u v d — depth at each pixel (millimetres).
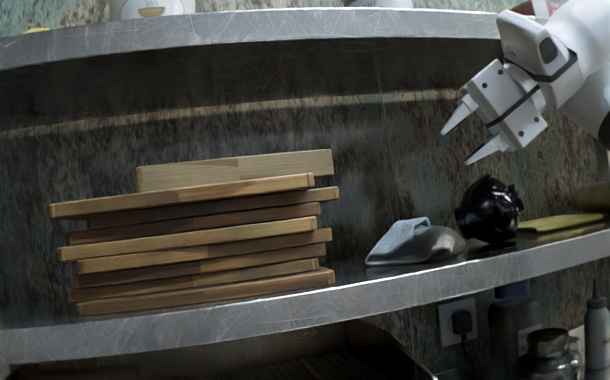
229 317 525
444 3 986
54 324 483
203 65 612
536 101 506
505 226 714
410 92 921
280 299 539
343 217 900
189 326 514
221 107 863
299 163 634
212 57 587
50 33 498
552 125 1031
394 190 926
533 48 472
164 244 543
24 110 656
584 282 1027
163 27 529
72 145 798
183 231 556
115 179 812
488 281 601
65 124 797
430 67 753
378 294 565
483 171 976
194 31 536
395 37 596
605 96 527
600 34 489
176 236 546
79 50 505
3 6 777
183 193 535
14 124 719
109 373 555
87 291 537
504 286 834
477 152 532
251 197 582
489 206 717
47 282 772
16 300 735
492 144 529
